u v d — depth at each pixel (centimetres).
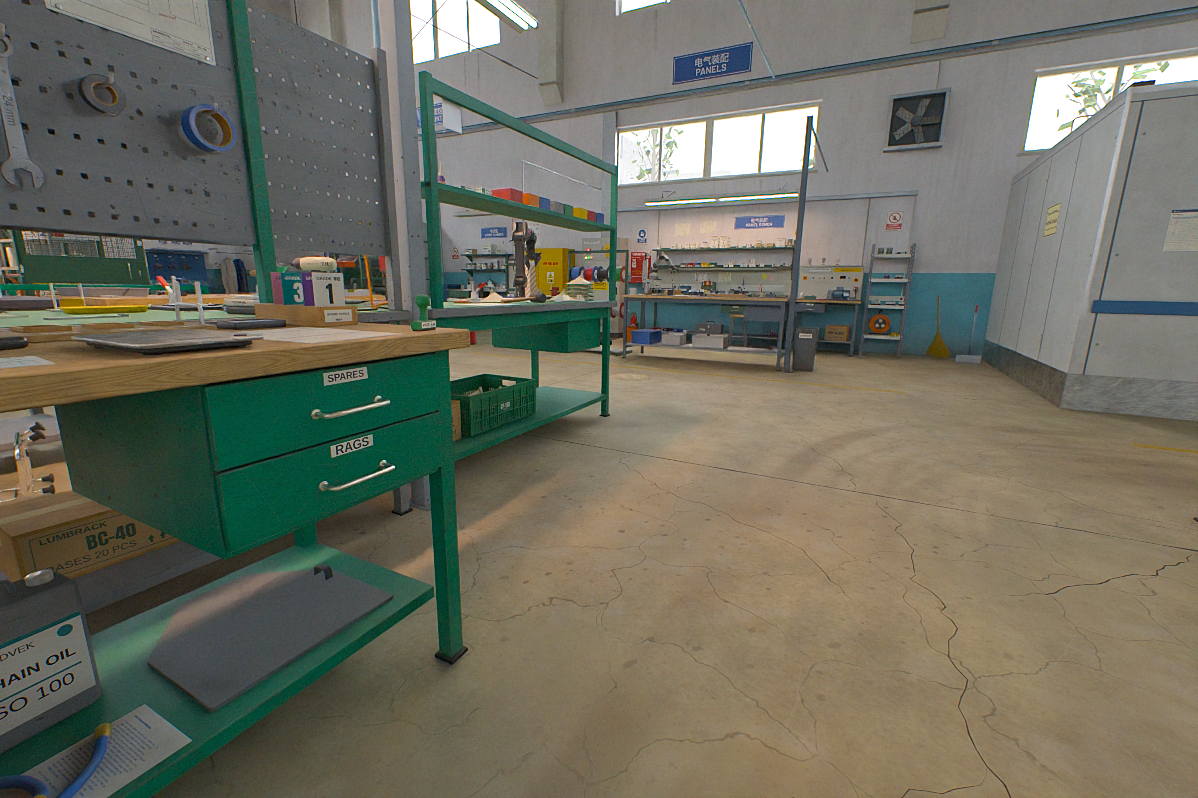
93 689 95.7
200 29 121.4
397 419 105.7
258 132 133.9
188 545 154.0
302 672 104.6
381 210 187.5
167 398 79.2
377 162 183.8
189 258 1107.7
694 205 875.7
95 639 113.3
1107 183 394.3
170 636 113.1
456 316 224.8
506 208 258.5
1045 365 476.8
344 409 94.4
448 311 220.0
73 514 137.7
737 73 813.5
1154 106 375.3
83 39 104.3
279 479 85.0
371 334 102.1
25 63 97.7
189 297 307.7
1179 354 392.8
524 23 337.3
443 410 118.7
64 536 133.5
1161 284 390.4
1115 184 392.0
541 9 918.4
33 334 83.1
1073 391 425.4
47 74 100.4
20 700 86.7
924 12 675.7
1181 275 384.6
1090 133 439.5
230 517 78.9
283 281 125.3
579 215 318.6
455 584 129.3
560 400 355.9
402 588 133.9
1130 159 385.8
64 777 81.8
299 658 108.5
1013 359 578.4
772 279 840.6
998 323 663.6
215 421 75.5
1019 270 599.2
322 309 119.1
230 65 127.8
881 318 757.7
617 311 724.4
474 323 242.0
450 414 120.9
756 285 850.6
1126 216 392.4
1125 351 406.5
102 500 98.7
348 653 113.4
